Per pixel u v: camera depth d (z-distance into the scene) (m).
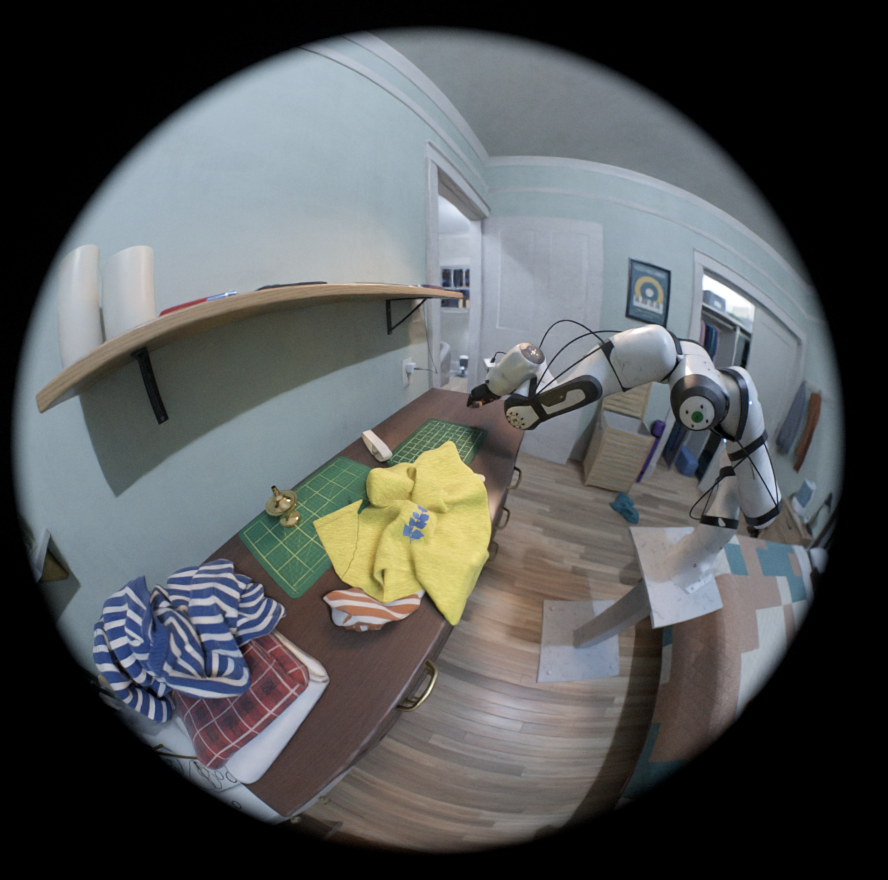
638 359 0.292
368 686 0.200
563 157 0.697
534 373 0.536
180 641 0.088
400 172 0.509
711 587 0.259
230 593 0.190
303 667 0.184
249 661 0.160
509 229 1.252
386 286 0.426
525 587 1.066
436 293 0.608
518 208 1.196
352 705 0.171
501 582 1.111
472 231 1.410
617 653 0.602
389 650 0.251
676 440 1.602
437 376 1.197
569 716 0.413
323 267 0.473
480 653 0.788
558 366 1.605
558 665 0.655
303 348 0.514
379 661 0.235
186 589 0.170
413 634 0.275
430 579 0.335
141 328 0.100
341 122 0.215
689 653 0.249
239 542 0.386
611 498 1.547
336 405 0.670
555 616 0.881
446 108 0.394
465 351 4.271
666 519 1.244
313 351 0.544
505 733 0.420
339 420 0.696
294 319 0.463
